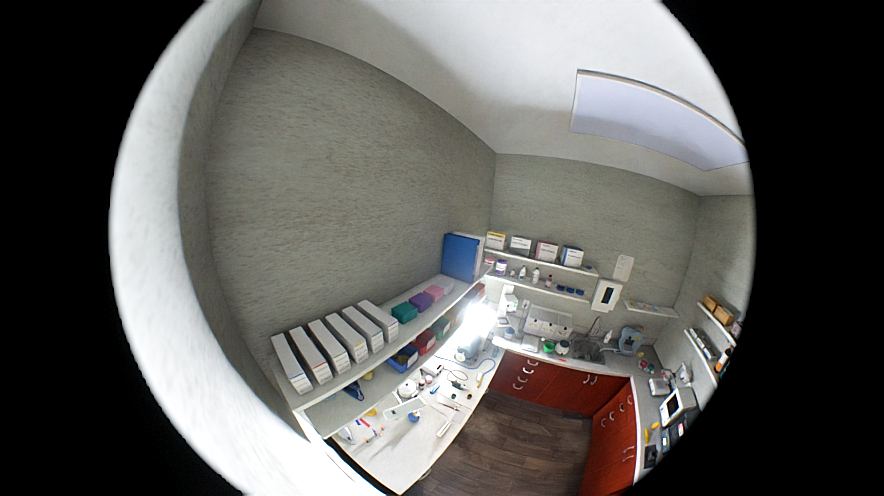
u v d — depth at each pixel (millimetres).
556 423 979
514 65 454
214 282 223
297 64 307
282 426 169
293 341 435
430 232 1098
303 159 448
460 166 1257
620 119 467
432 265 1189
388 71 578
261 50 186
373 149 658
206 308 138
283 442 107
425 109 841
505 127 1113
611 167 1194
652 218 956
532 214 1776
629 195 1113
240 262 327
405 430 675
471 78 605
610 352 1064
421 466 425
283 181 412
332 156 528
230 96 188
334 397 496
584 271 1303
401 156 788
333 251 603
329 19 227
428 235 1087
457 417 790
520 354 1394
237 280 318
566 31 203
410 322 740
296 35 242
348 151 572
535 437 889
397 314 731
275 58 239
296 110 376
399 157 780
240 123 249
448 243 1203
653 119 298
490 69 516
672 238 783
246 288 343
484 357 1362
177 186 76
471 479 540
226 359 132
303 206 483
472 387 1048
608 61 220
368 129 613
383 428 644
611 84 302
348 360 442
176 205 78
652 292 951
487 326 1413
